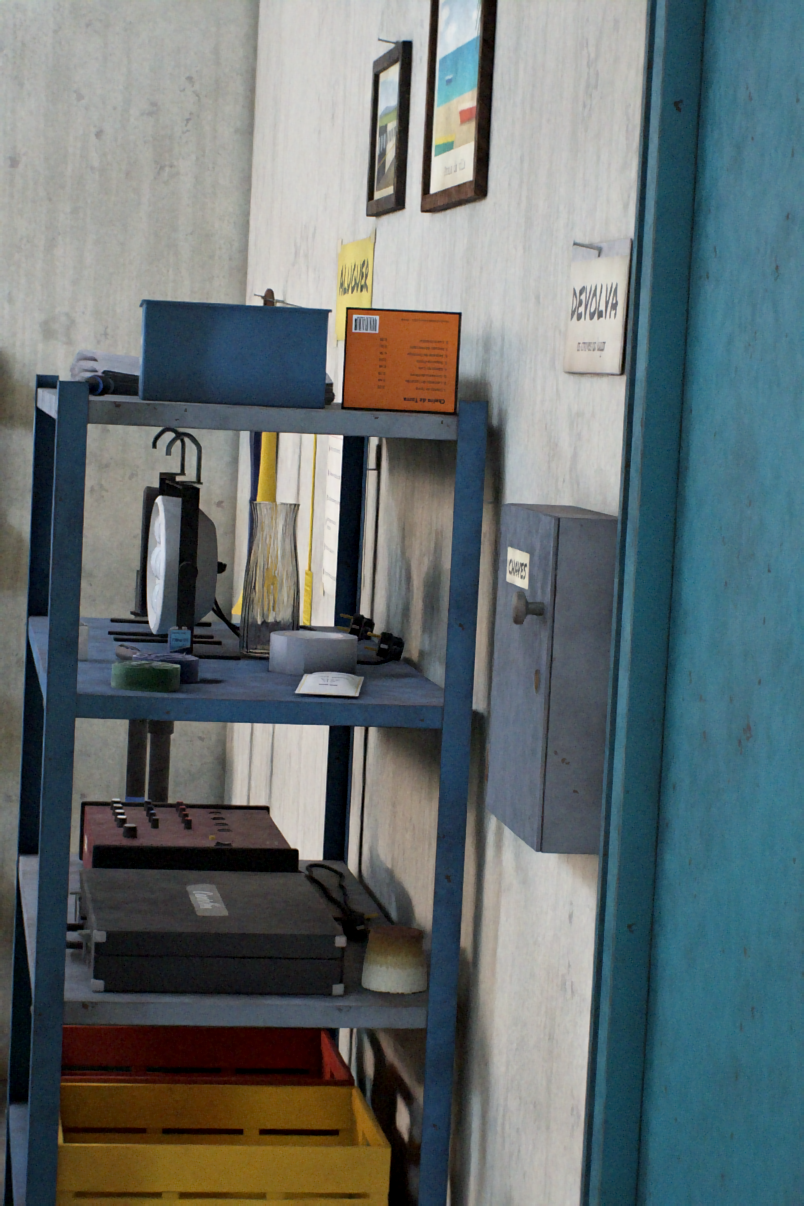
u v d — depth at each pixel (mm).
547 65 3153
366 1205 3418
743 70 1934
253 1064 3999
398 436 3310
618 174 2790
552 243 3091
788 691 1777
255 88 6371
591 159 2913
